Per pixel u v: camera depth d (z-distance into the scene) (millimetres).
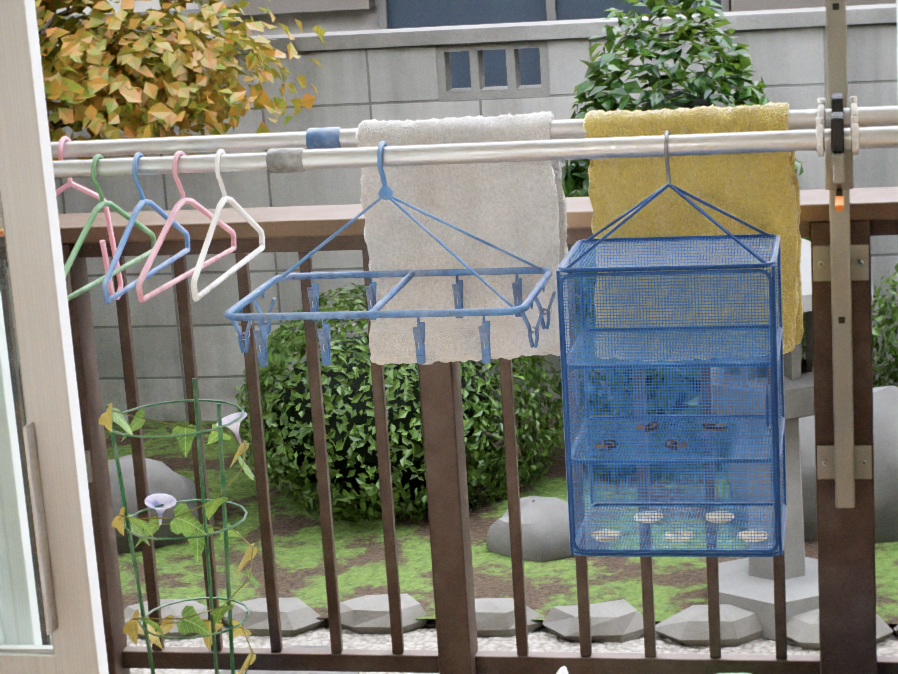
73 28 5997
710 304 3009
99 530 3613
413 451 5956
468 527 3536
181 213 3541
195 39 5327
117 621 3688
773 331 2754
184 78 5549
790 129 3032
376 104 7081
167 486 6044
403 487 6227
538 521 5766
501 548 5806
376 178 3150
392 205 3149
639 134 3060
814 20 6706
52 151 3260
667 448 2821
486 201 3124
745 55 6338
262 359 2876
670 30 6255
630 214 2839
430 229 3164
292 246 3457
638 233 3095
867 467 3310
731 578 5273
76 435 1831
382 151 2919
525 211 3123
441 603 3519
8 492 1924
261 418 3559
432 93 7033
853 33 6711
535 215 3117
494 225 3127
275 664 3655
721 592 5209
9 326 3601
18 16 1737
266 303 7339
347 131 3162
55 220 1792
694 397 6297
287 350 6161
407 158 2911
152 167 2991
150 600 3679
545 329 3155
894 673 3434
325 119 7130
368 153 2923
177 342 7442
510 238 3128
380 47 7029
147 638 3419
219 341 7410
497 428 6669
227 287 7353
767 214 3047
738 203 3058
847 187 3130
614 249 3020
